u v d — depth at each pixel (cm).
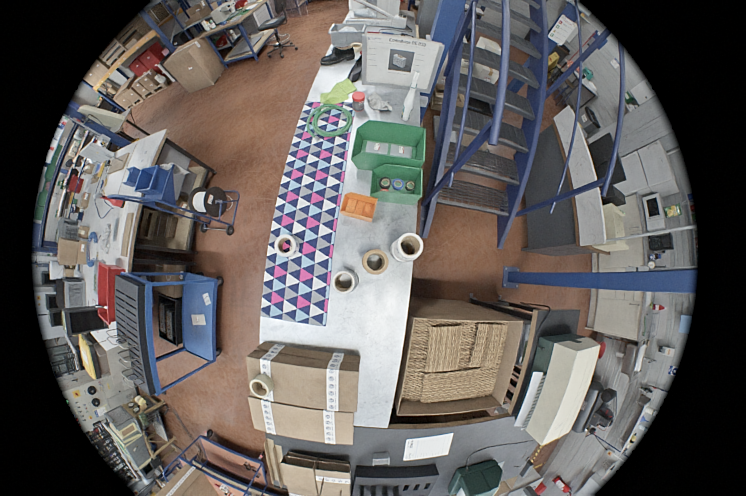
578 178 93.5
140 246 98.8
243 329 164.2
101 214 89.6
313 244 83.6
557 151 112.6
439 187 128.3
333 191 85.8
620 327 104.4
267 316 80.7
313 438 61.3
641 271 39.7
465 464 71.4
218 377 158.6
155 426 129.8
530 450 70.0
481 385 94.4
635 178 85.1
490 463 67.4
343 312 81.1
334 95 89.2
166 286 145.7
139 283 77.0
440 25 52.7
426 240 171.6
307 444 74.2
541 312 80.2
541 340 75.7
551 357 65.5
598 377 131.0
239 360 161.1
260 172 178.5
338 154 87.6
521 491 70.0
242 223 173.6
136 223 90.3
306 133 88.9
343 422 62.2
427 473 65.5
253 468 124.0
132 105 208.4
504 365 92.8
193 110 191.6
